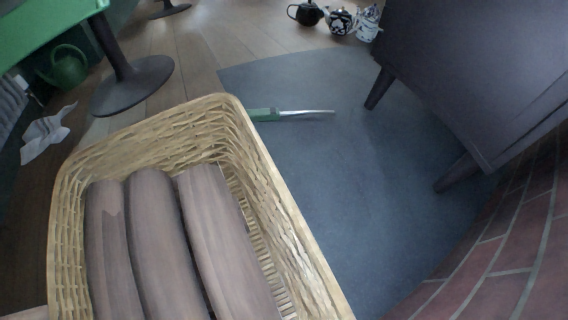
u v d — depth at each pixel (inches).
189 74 24.60
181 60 27.20
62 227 7.89
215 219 8.06
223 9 43.38
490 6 4.71
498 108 6.92
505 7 4.04
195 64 26.06
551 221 3.88
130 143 11.09
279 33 31.53
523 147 5.96
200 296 7.65
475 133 9.21
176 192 11.92
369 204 14.26
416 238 12.53
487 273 5.72
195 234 7.87
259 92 21.37
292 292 10.42
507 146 7.03
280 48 27.89
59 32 5.92
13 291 8.74
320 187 15.16
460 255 9.74
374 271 11.61
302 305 9.62
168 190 9.77
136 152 11.73
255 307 6.36
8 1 12.42
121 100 21.68
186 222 8.31
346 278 11.54
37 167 17.23
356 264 11.98
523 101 5.23
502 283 4.30
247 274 7.10
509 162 15.90
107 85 24.02
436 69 10.42
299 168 16.09
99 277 6.36
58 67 22.68
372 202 14.33
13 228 12.36
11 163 15.91
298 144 17.38
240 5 45.04
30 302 8.72
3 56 4.47
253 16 38.05
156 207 8.46
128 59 30.26
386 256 12.08
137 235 7.44
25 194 14.94
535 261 3.45
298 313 10.09
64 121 21.85
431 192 14.49
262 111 18.45
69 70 24.42
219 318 6.32
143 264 6.84
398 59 13.29
